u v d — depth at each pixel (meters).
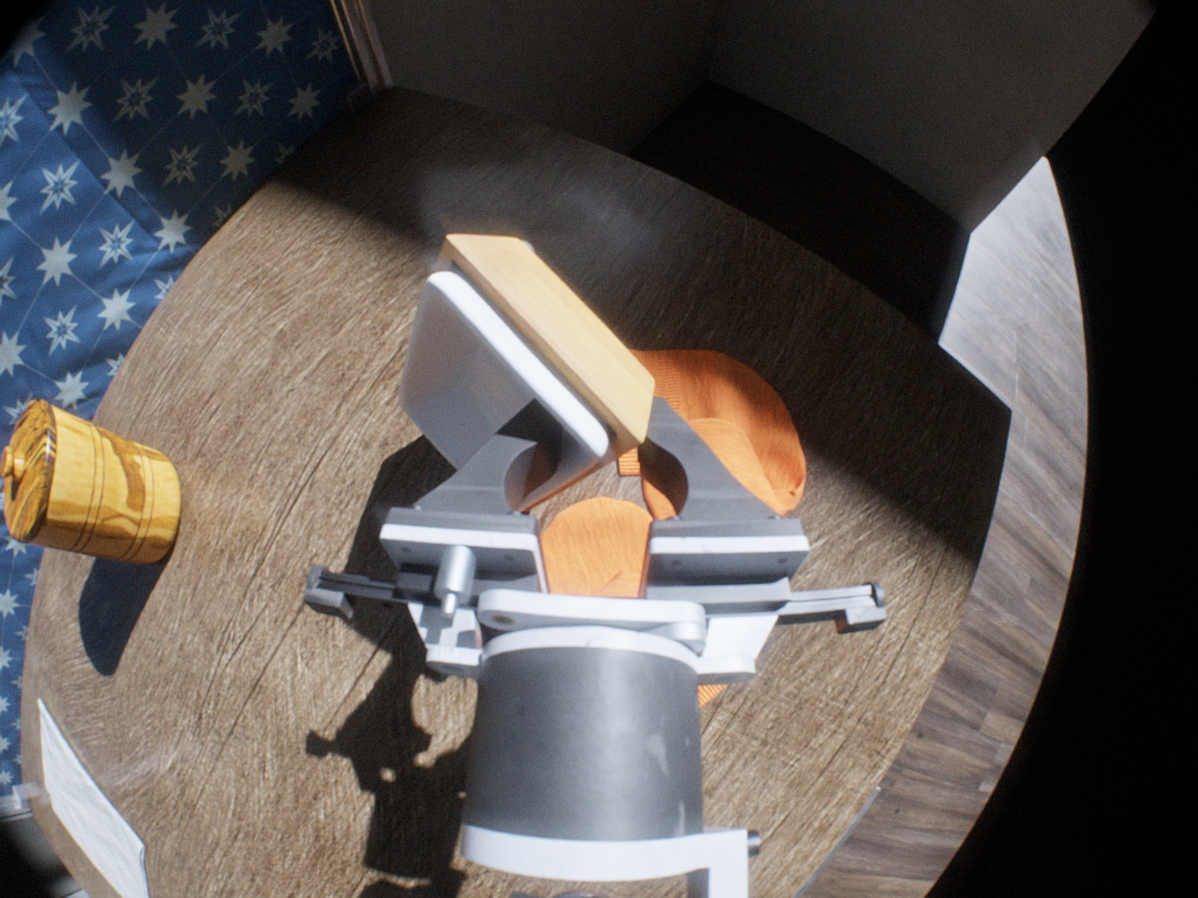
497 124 0.363
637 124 1.291
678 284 0.318
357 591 0.122
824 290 0.324
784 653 0.253
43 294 0.164
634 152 1.390
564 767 0.074
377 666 0.241
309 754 0.219
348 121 0.369
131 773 0.182
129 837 0.149
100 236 0.201
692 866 0.066
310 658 0.239
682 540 0.116
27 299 0.148
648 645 0.095
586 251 0.322
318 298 0.307
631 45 0.924
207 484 0.264
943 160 1.247
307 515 0.264
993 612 1.015
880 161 1.452
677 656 0.098
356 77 0.352
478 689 0.100
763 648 0.254
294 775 0.213
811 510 0.278
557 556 0.263
